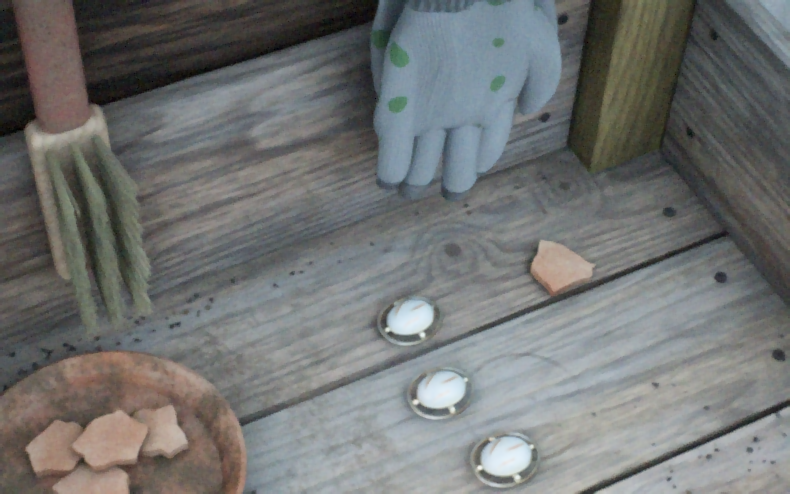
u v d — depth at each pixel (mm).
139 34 770
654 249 910
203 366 845
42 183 732
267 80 787
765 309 882
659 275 897
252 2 790
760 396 841
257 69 787
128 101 769
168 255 855
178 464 795
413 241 909
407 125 783
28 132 709
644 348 861
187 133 788
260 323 866
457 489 798
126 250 758
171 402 820
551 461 810
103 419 791
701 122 902
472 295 883
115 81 786
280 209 872
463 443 816
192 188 822
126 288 859
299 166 851
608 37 867
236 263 890
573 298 884
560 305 880
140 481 787
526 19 765
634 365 853
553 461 810
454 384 822
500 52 774
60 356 847
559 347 860
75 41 665
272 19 806
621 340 865
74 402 818
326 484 798
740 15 826
